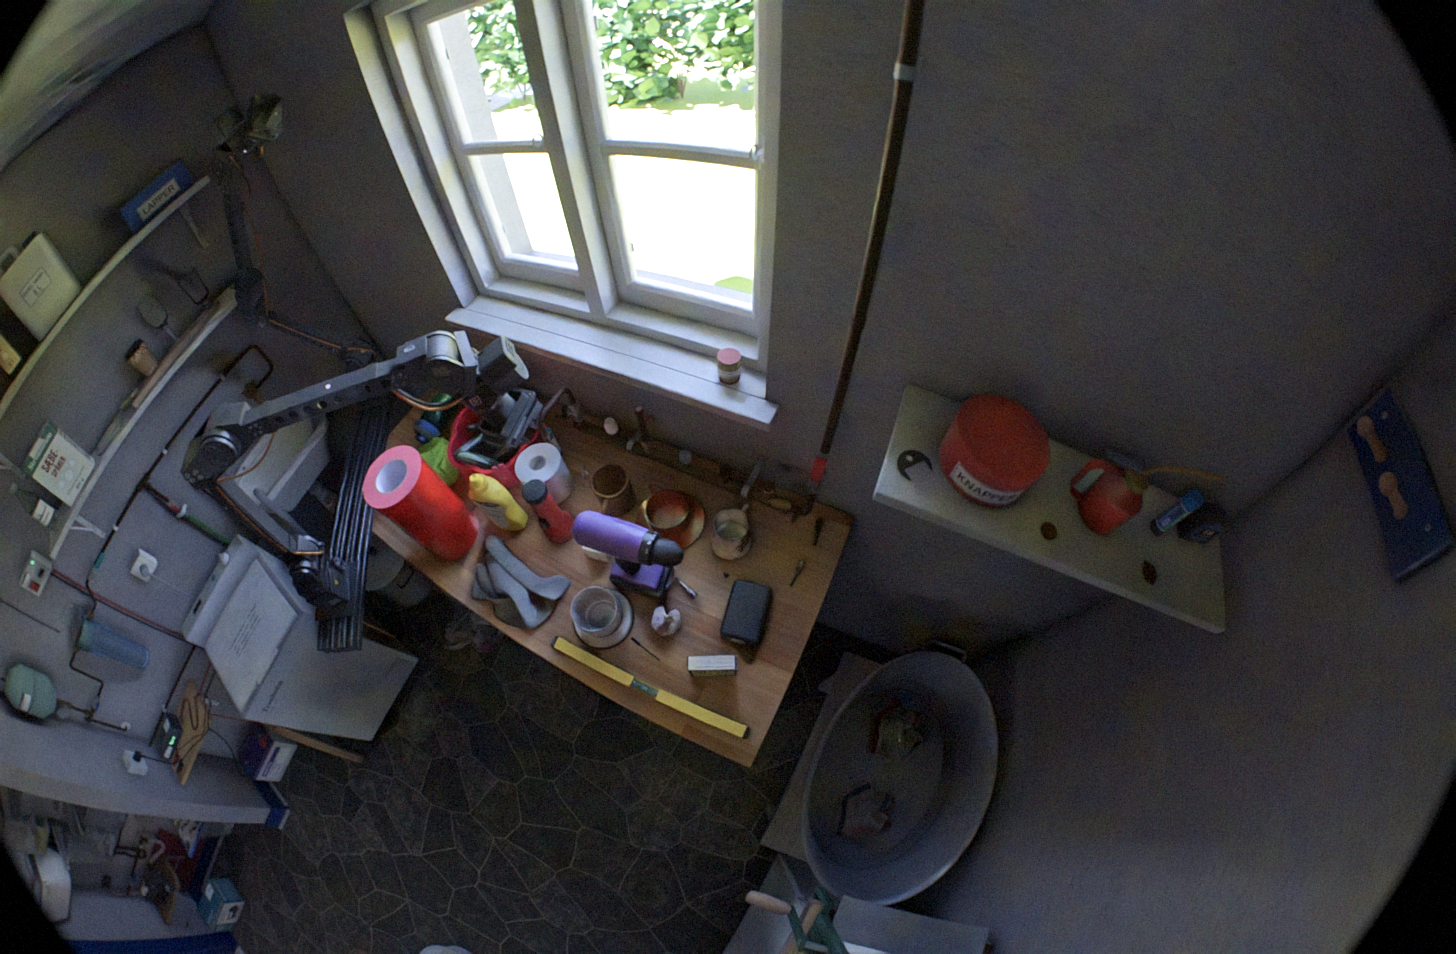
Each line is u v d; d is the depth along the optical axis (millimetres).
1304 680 221
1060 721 734
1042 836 574
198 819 733
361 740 1416
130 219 474
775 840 964
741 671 817
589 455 1102
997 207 387
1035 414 560
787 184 484
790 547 952
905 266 499
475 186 837
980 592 997
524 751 1449
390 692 1475
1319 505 274
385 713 1462
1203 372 362
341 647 795
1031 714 860
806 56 351
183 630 876
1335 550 231
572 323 965
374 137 655
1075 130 282
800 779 1055
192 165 642
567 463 1092
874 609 1360
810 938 518
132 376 690
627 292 920
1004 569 878
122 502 717
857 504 949
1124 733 527
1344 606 194
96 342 543
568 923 1080
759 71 467
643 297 913
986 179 370
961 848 721
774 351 717
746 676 811
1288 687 242
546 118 584
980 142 344
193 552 1008
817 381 726
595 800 1355
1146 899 271
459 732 1476
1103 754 551
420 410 1221
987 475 476
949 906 682
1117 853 380
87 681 532
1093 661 721
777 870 1043
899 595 1204
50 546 412
